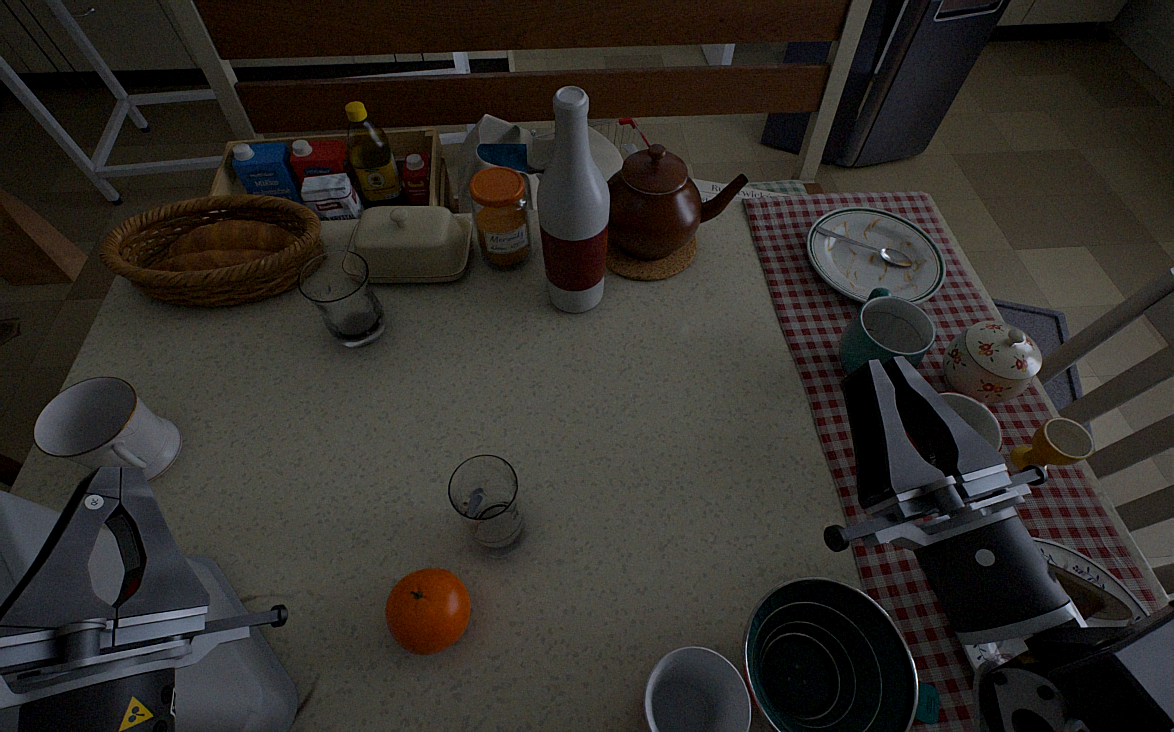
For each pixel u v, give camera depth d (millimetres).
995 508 314
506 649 549
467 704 523
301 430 669
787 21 1137
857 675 511
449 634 510
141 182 2031
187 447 656
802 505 629
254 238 781
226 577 580
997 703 293
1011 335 630
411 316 761
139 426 594
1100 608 519
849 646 520
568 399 696
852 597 505
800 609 526
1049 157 2176
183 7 1030
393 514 617
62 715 252
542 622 562
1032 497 631
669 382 711
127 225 757
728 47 2239
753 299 784
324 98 1175
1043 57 2555
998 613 285
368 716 517
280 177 1095
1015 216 1999
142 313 758
